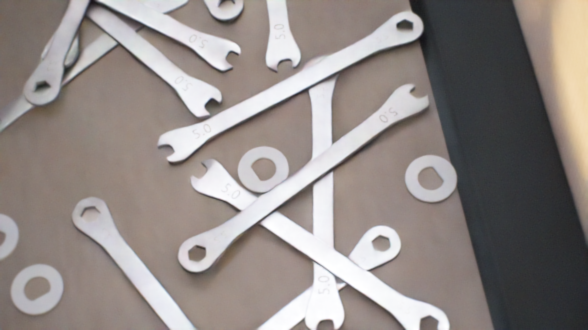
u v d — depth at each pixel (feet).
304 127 1.289
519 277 1.102
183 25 1.335
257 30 1.345
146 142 1.291
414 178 1.250
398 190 1.251
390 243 1.219
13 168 1.286
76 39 1.331
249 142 1.284
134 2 1.342
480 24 1.079
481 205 1.216
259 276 1.218
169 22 1.335
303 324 1.193
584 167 0.806
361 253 1.215
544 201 0.959
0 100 1.324
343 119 1.290
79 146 1.294
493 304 1.199
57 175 1.280
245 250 1.231
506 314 1.183
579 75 0.762
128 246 1.230
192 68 1.328
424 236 1.227
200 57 1.334
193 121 1.299
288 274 1.217
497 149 1.101
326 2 1.356
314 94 1.297
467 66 1.170
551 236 0.957
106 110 1.311
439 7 1.262
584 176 0.812
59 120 1.309
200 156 1.280
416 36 1.312
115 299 1.215
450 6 1.202
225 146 1.284
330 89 1.298
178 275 1.223
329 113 1.285
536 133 0.946
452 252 1.217
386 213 1.240
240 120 1.282
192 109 1.284
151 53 1.321
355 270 1.191
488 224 1.200
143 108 1.310
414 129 1.280
